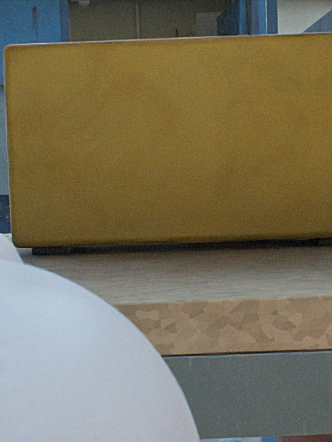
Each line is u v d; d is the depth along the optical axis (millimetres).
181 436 197
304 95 543
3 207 5511
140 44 544
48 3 5455
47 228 551
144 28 7600
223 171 547
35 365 163
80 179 549
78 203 550
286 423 376
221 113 545
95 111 547
